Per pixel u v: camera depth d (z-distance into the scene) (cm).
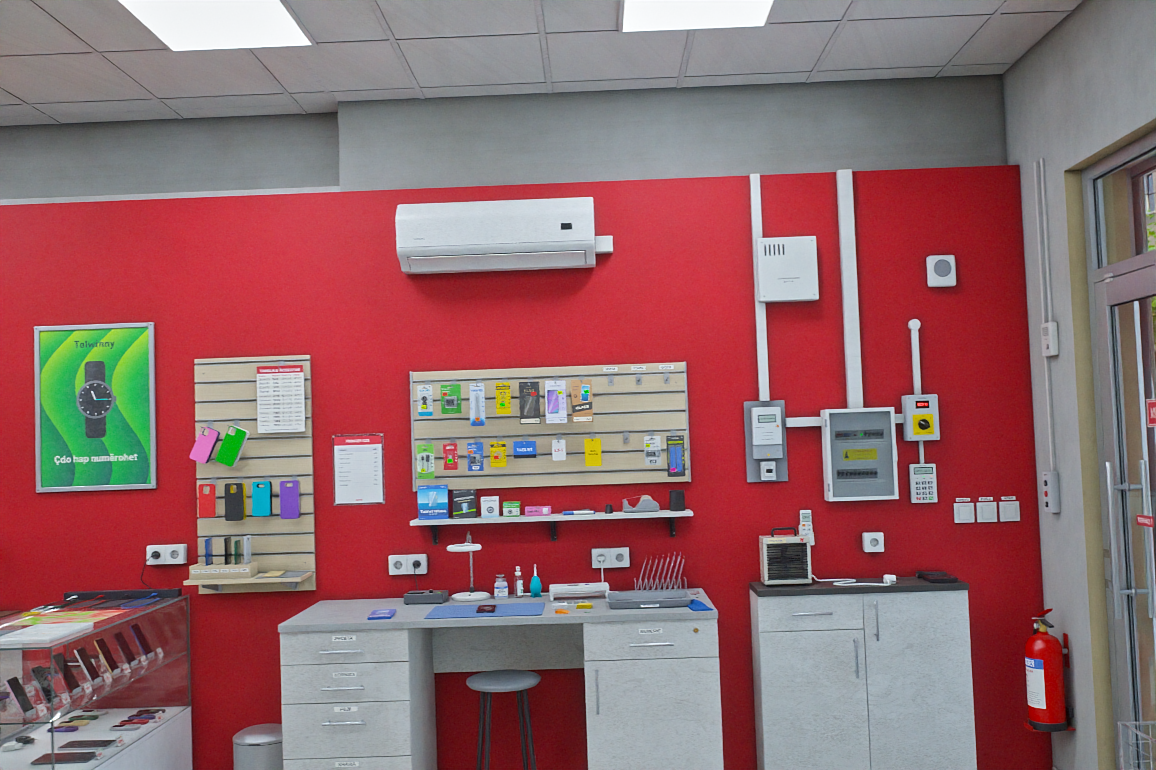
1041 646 453.1
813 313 489.2
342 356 492.7
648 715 420.1
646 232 492.5
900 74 502.0
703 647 420.9
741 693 481.9
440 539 487.8
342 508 489.4
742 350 489.0
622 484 487.3
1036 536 482.5
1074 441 444.1
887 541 483.7
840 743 455.7
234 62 456.1
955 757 454.5
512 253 475.1
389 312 493.2
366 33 429.4
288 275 494.9
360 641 423.8
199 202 497.4
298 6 401.1
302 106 517.8
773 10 417.6
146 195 512.3
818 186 491.8
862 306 488.9
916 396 479.0
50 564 490.9
